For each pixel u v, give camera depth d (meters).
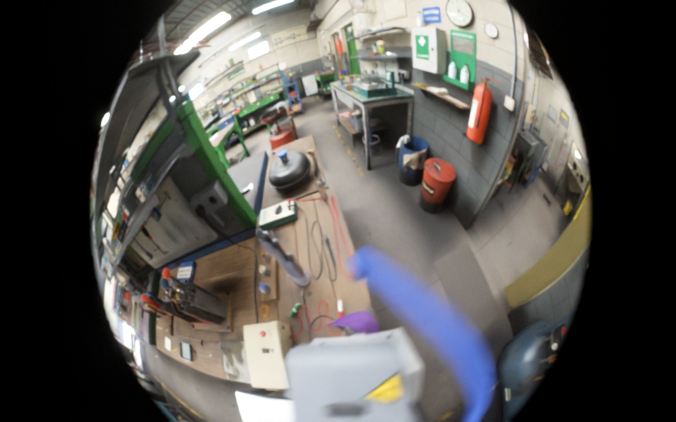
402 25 0.971
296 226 0.623
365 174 2.090
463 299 0.988
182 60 0.201
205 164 0.421
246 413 0.194
